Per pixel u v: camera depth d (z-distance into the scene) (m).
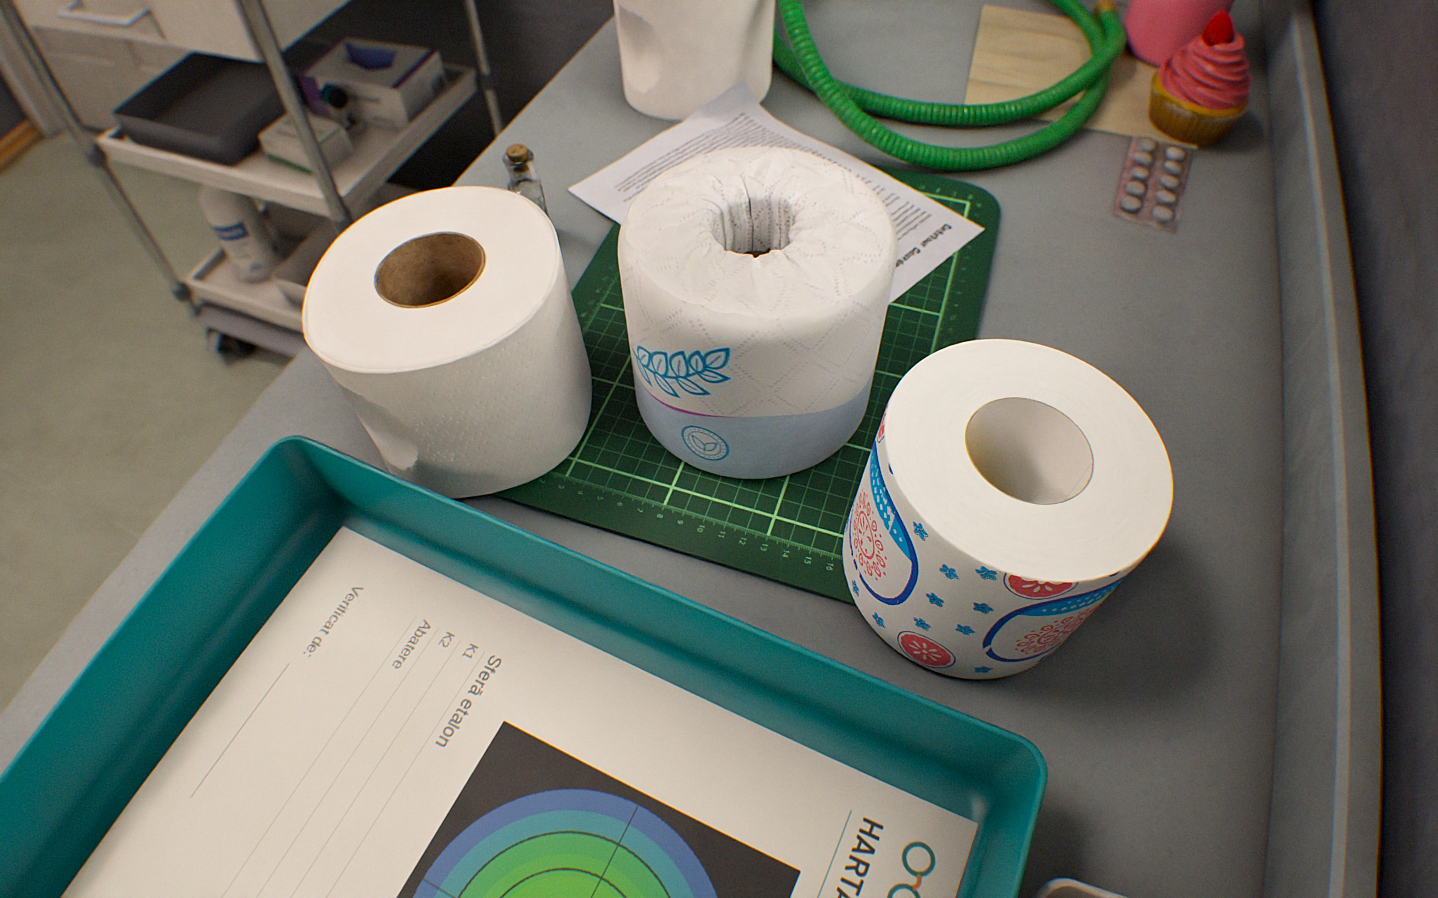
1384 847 0.253
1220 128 0.533
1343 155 0.471
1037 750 0.272
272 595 0.364
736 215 0.358
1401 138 0.395
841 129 0.564
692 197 0.351
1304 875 0.259
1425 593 0.280
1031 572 0.265
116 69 1.909
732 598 0.362
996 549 0.269
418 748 0.322
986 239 0.490
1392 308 0.366
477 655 0.345
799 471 0.396
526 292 0.341
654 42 0.532
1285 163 0.510
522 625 0.352
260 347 1.639
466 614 0.356
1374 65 0.450
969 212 0.505
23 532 1.392
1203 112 0.524
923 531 0.278
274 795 0.311
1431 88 0.370
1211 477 0.392
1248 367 0.432
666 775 0.315
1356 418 0.349
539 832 0.303
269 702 0.334
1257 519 0.377
